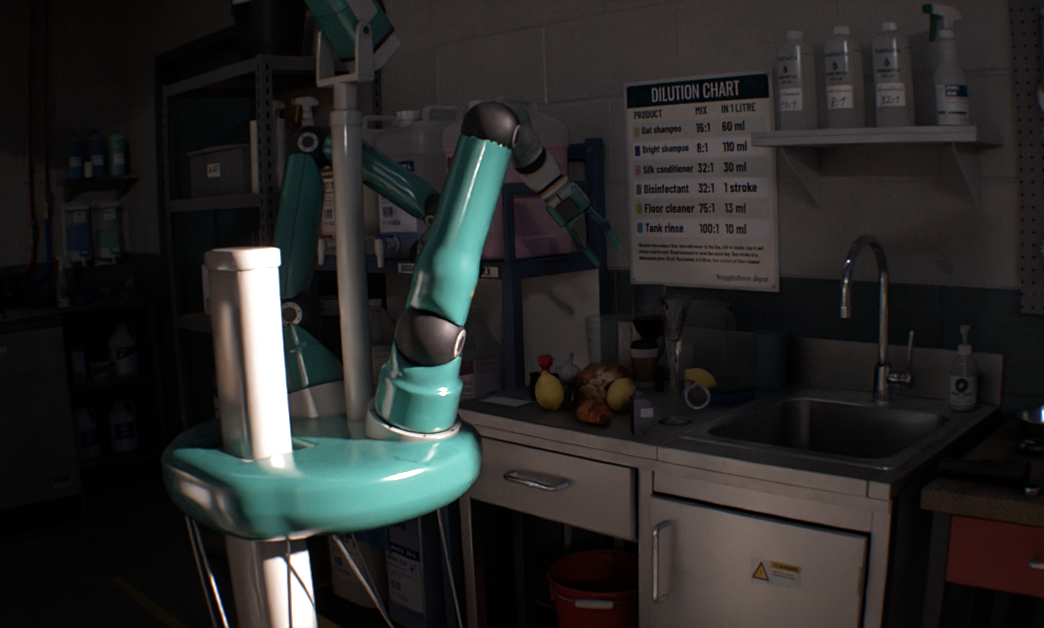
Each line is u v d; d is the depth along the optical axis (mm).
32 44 4249
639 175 2467
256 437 1478
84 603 3024
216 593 1514
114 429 4522
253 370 1466
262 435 1480
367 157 1843
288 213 1803
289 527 1382
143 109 4519
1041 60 1695
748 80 2210
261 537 1389
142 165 4579
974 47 1818
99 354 4672
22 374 3679
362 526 1411
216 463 1432
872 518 1481
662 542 1772
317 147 1829
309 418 1702
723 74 2256
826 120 2092
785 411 2041
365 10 1602
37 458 3738
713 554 1693
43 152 4329
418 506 1456
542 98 2675
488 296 2841
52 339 3780
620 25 2458
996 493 1383
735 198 2278
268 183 2874
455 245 1487
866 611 1499
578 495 1905
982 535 1400
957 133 1687
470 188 1486
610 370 2125
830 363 2140
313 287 2931
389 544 2248
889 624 1518
